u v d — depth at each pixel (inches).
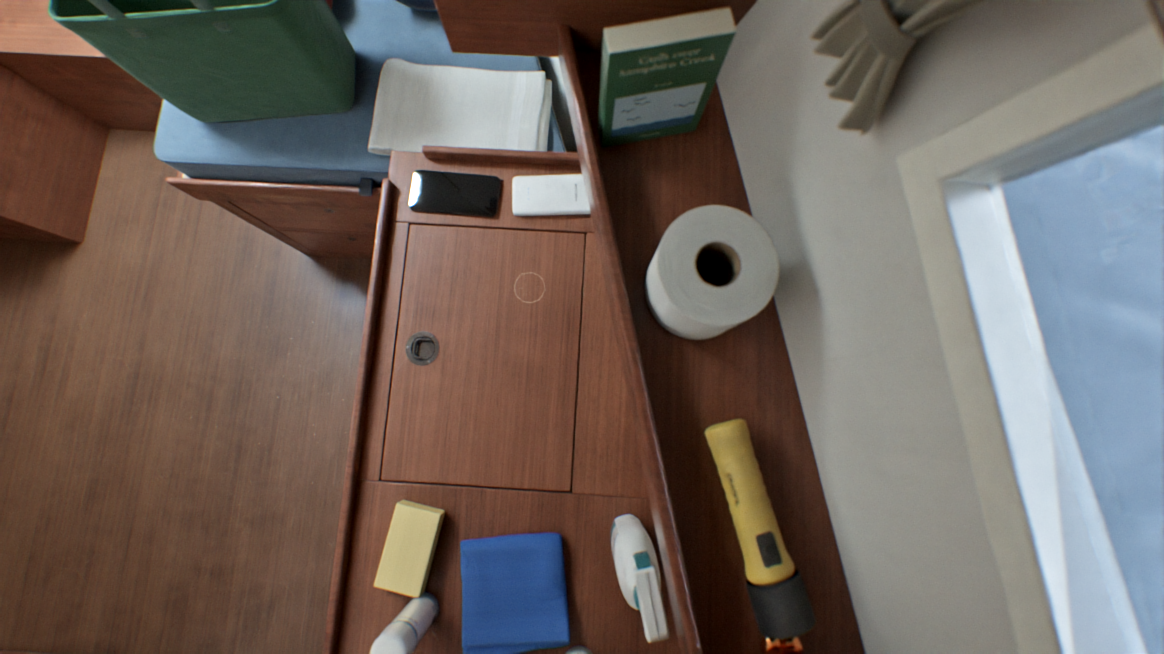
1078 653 13.58
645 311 23.17
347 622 32.58
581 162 24.65
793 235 21.44
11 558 62.11
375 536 33.46
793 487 21.86
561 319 35.87
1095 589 13.85
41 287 67.83
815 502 21.75
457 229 37.00
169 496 63.29
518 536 32.97
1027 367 14.71
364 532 33.50
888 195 16.97
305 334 66.70
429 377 35.21
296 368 65.95
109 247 68.75
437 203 36.96
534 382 35.14
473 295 36.17
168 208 69.67
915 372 16.87
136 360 66.16
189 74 37.04
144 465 63.93
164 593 61.40
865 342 18.64
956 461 15.90
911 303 16.68
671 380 22.64
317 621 60.84
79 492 63.40
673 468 22.01
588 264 36.54
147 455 64.13
